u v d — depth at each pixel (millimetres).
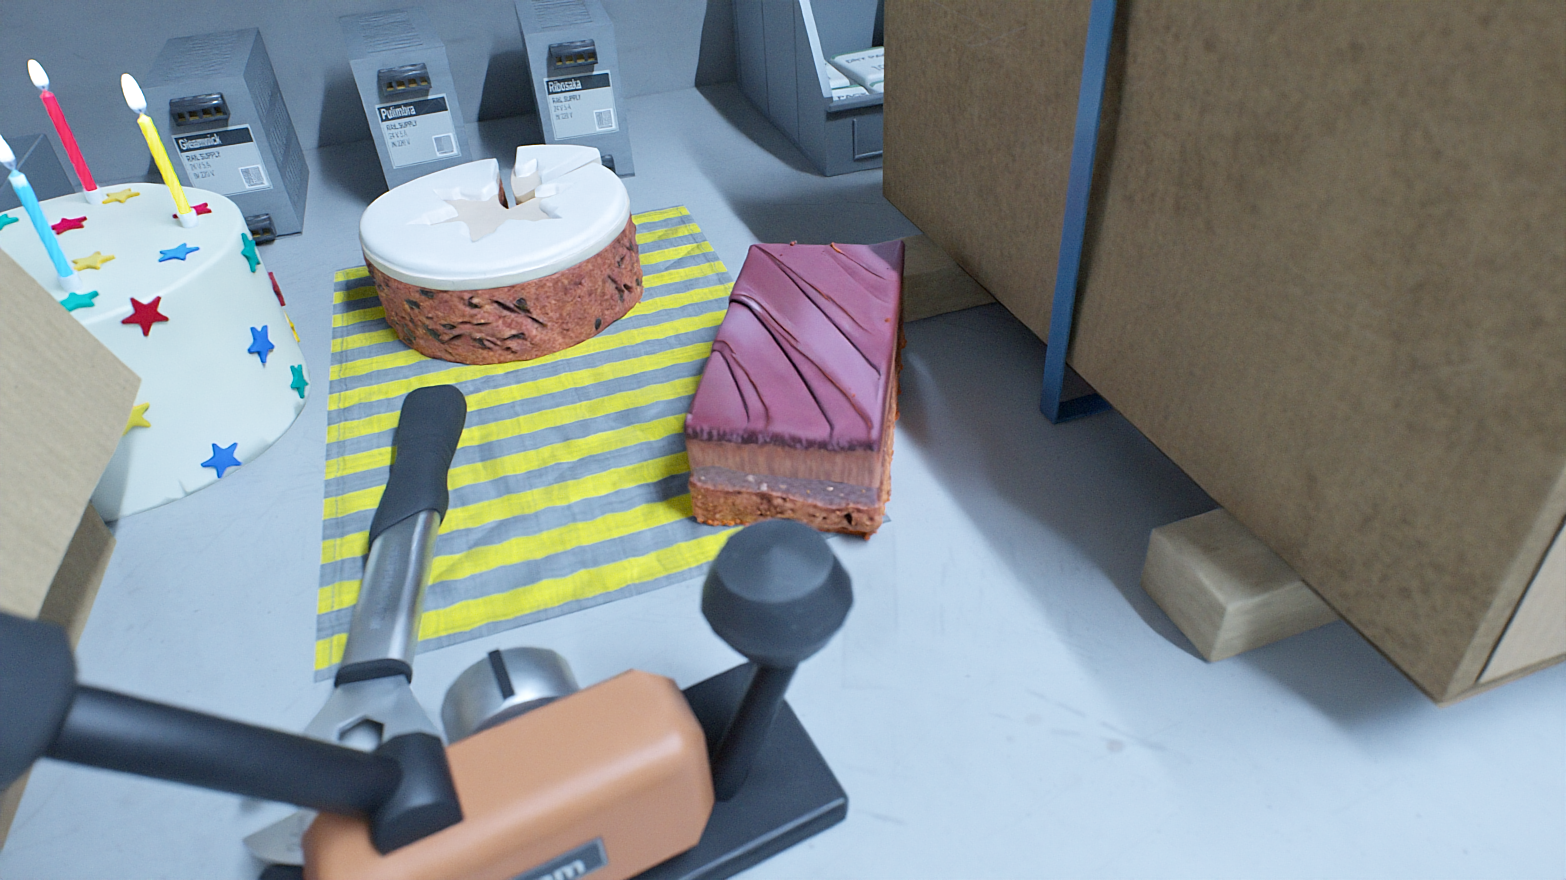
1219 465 369
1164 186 368
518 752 263
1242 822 306
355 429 496
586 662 370
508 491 451
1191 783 317
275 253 667
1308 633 364
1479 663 292
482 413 502
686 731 272
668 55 883
